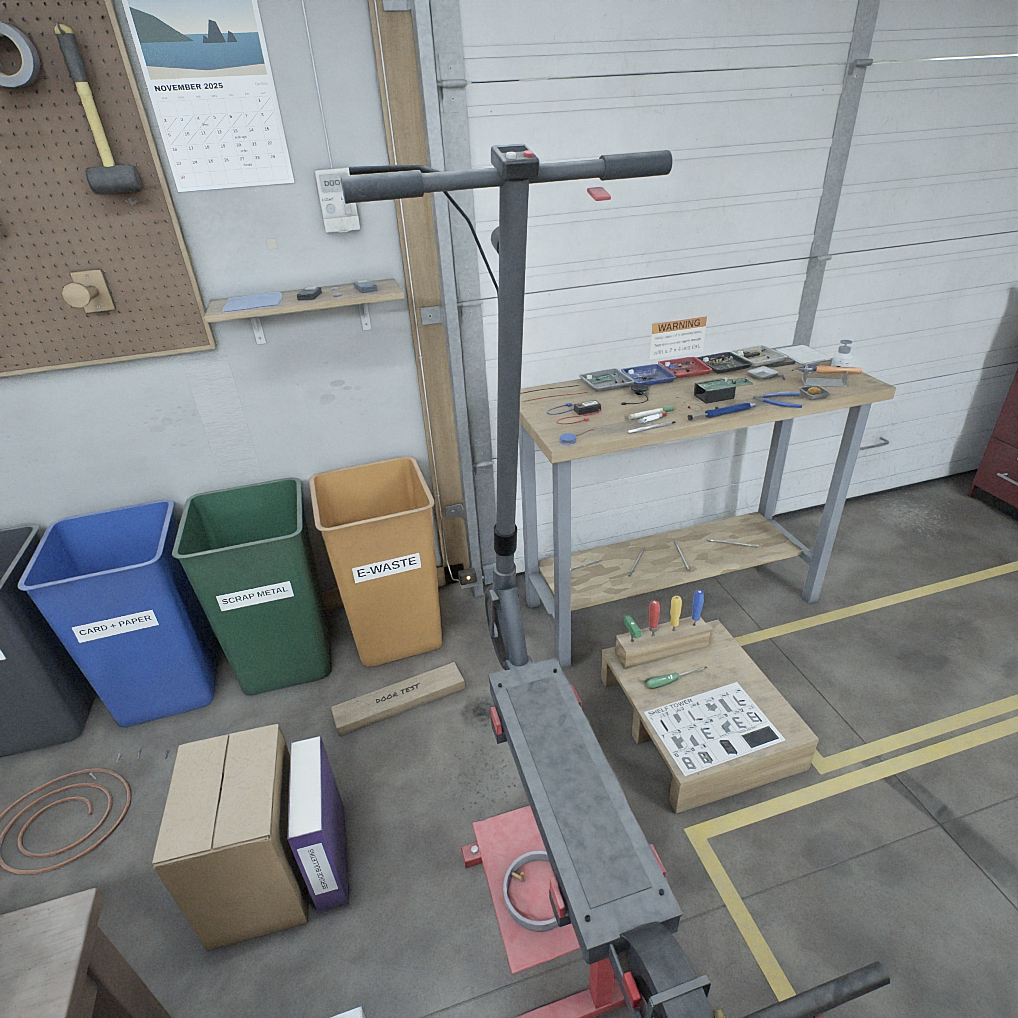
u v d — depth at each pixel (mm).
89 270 1607
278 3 1480
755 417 1734
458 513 2315
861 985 893
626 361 2144
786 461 2587
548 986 1348
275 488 2038
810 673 2021
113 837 1670
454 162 1689
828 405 1788
